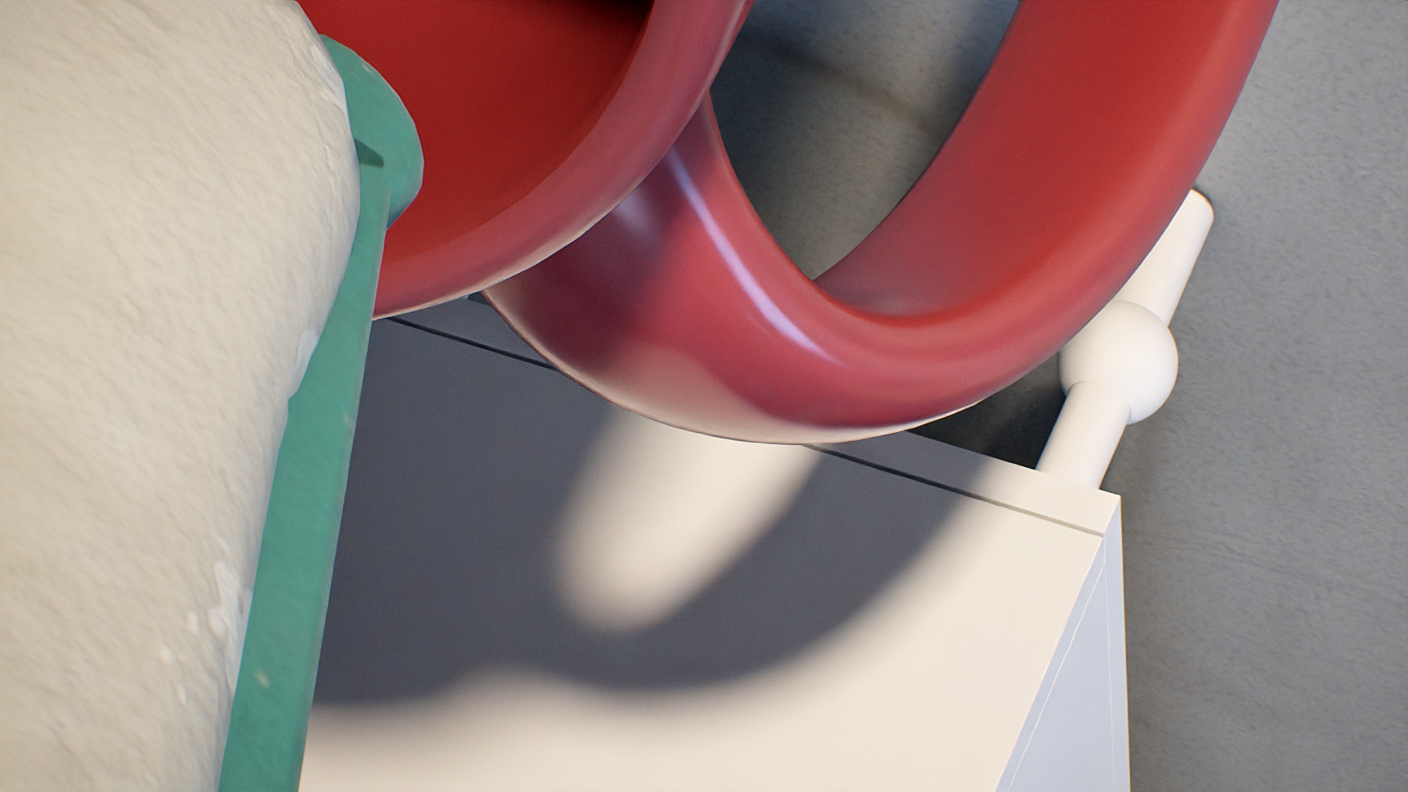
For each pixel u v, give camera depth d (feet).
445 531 0.886
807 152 1.002
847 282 0.611
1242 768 1.141
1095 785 0.928
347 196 0.249
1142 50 0.647
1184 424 1.025
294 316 0.237
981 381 0.589
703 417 0.572
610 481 0.889
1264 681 1.102
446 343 0.914
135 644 0.210
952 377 0.583
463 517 0.887
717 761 0.846
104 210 0.229
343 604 0.878
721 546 0.876
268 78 0.247
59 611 0.207
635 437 0.895
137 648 0.210
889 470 0.884
